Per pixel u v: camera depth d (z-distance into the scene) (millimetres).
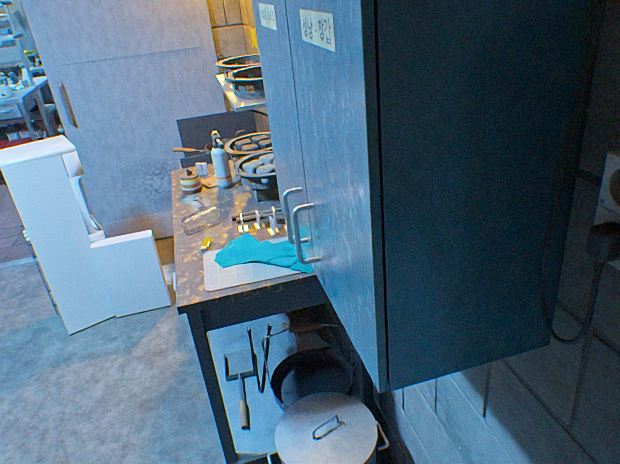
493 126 547
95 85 3079
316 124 710
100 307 2748
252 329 2364
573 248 644
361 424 1500
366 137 514
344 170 619
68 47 2950
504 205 599
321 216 805
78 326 2709
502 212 603
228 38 3219
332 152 657
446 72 505
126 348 2561
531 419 829
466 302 651
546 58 529
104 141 3231
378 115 511
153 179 3424
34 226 2411
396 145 525
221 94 3308
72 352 2574
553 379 747
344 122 577
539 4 501
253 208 1930
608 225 517
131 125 3234
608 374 631
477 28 494
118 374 2392
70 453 2002
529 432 844
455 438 1169
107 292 2709
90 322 2742
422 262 602
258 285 1441
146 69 3119
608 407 643
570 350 694
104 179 3334
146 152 3333
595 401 665
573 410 721
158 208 3524
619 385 616
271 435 1806
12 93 4887
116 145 3262
